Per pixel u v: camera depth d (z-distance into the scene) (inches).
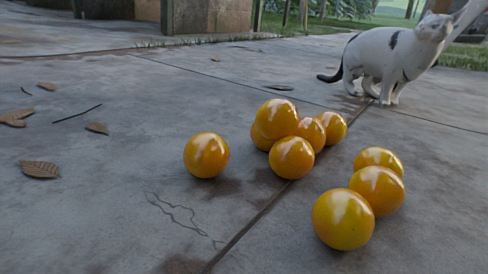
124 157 20.76
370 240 15.56
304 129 22.16
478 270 14.53
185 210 16.28
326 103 38.15
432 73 71.65
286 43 96.23
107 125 25.28
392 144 27.87
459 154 27.32
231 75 47.17
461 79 67.62
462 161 25.94
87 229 14.20
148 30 89.55
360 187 16.36
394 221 17.22
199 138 18.14
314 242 15.05
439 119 36.90
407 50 34.74
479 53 130.87
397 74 36.45
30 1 123.43
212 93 37.08
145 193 17.30
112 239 13.82
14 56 43.41
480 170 24.64
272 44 89.97
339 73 46.36
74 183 17.40
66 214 14.96
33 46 51.54
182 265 12.92
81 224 14.45
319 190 19.47
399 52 35.53
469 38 221.44
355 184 16.69
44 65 41.36
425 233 16.47
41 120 24.82
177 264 12.94
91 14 104.15
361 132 29.92
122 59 49.69
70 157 19.98
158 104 31.36
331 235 13.42
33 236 13.46
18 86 32.06
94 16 104.66
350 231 13.03
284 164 18.79
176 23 85.39
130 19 117.44
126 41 66.47
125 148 21.95
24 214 14.67
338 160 23.72
